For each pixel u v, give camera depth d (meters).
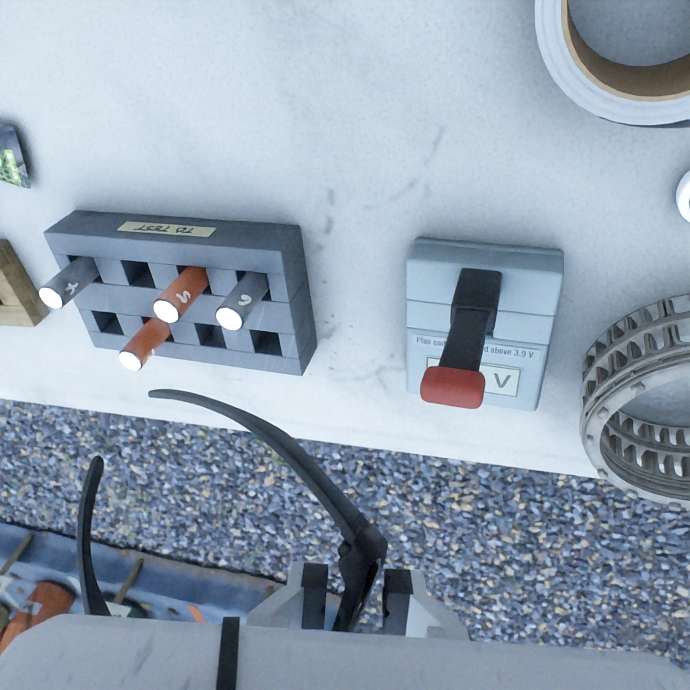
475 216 0.347
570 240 0.339
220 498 2.092
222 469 1.955
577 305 0.364
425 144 0.328
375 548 0.205
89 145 0.393
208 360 0.441
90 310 0.444
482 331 0.284
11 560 2.601
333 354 0.450
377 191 0.355
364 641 0.174
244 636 0.172
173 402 0.547
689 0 0.256
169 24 0.327
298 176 0.364
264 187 0.375
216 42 0.326
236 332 0.414
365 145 0.339
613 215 0.323
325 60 0.315
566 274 0.353
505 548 1.795
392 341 0.425
